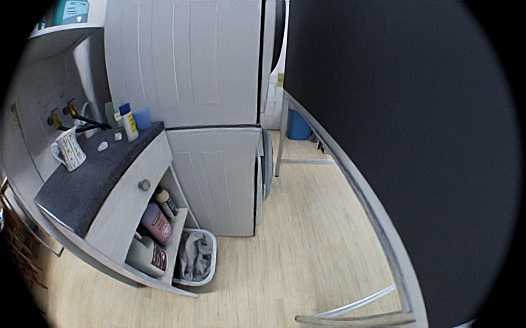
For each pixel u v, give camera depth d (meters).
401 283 0.128
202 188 0.704
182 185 0.686
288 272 0.843
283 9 0.321
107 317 0.286
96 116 0.424
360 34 0.200
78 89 0.278
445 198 0.086
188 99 0.444
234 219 0.883
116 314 0.350
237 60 0.383
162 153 0.479
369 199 0.254
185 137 0.532
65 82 0.190
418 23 0.061
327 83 0.402
